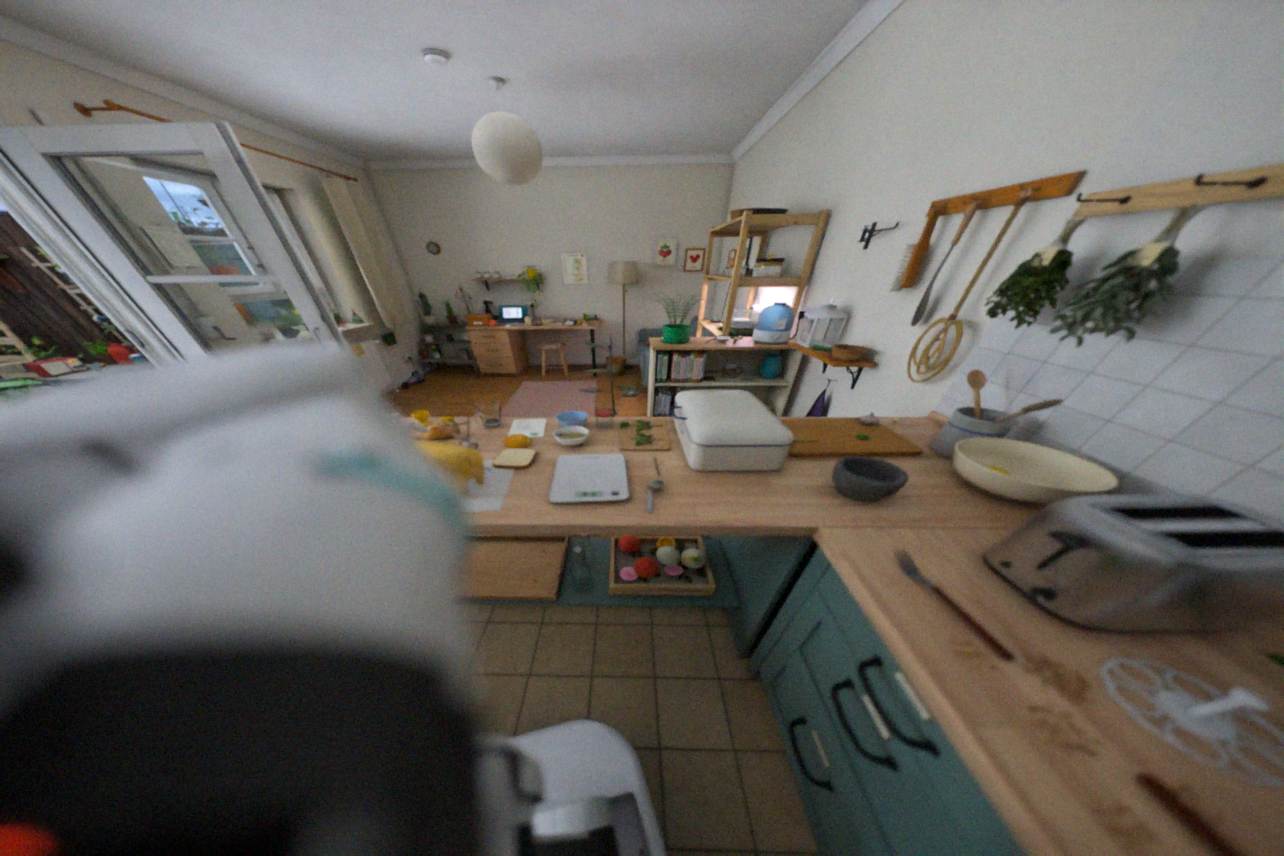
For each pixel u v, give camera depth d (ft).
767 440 2.670
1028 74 2.949
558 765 2.313
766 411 3.016
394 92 6.825
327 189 9.090
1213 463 1.996
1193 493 2.066
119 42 5.232
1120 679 1.438
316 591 0.246
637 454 3.184
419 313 14.350
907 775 1.648
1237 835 1.047
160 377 0.487
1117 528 1.498
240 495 0.291
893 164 4.452
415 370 13.798
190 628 0.188
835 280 5.695
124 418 0.418
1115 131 2.421
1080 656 1.523
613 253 12.817
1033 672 1.459
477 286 13.658
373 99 7.099
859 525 2.295
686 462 3.046
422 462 0.450
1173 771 1.179
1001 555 1.883
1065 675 1.454
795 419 3.721
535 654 4.004
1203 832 1.028
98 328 10.068
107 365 10.060
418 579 0.317
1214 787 1.142
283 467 0.335
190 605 0.207
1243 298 1.900
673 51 5.613
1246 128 1.907
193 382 0.440
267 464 0.335
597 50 5.564
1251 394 1.875
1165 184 2.135
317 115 7.813
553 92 6.898
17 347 9.510
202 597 0.212
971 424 2.845
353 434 0.423
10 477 0.477
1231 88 1.955
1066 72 2.693
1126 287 2.091
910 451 3.078
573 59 5.800
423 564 0.335
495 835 0.294
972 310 3.425
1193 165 2.086
